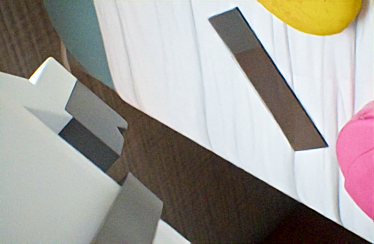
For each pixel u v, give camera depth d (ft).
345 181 1.364
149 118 2.684
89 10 1.751
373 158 1.278
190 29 1.534
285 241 3.435
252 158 1.636
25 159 0.273
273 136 1.552
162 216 2.931
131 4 1.614
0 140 0.270
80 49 1.877
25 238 0.240
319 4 1.217
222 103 1.601
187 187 2.968
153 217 0.292
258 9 1.377
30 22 2.207
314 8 1.227
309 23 1.258
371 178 1.303
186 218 3.036
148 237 0.266
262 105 1.522
